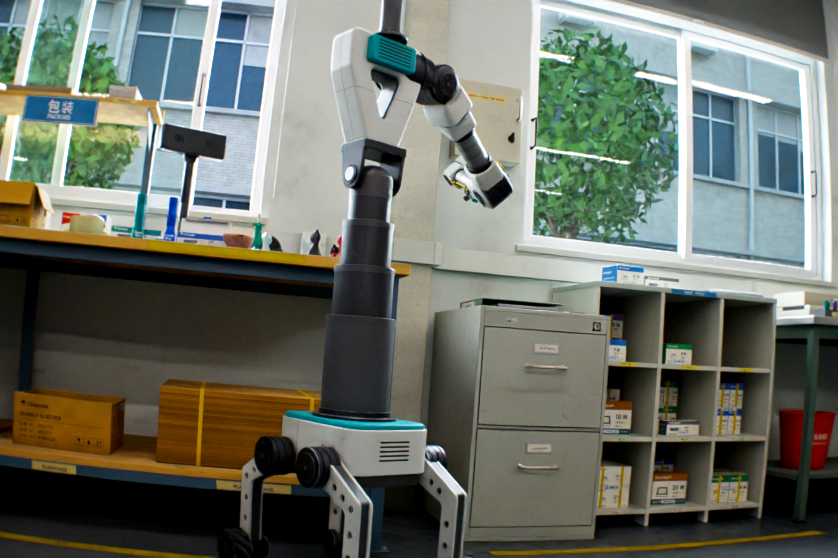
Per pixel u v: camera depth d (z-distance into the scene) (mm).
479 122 3032
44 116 2407
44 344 2664
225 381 2813
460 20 3142
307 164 2949
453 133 2150
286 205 2918
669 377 3163
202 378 2794
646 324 2883
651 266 3249
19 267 2576
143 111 2566
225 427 2175
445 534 1768
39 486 2437
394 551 2189
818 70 3639
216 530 2220
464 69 3127
